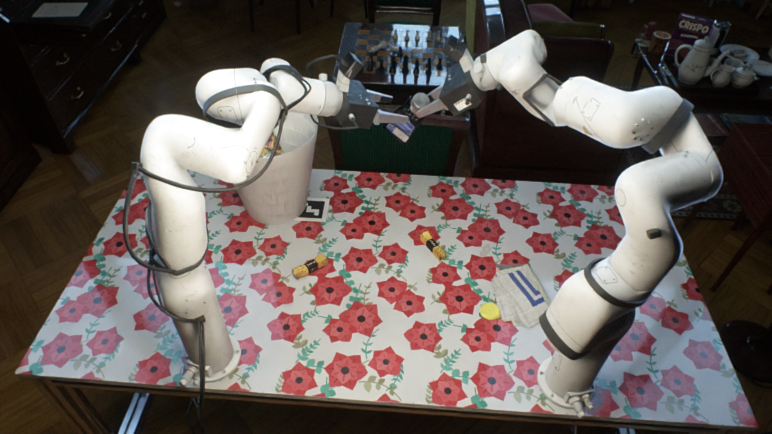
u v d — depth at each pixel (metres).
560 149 2.467
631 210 0.789
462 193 1.647
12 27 2.474
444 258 1.460
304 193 1.514
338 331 1.289
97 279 1.386
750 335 2.163
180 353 1.239
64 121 2.904
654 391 1.193
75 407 1.337
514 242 1.506
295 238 1.502
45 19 2.469
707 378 1.218
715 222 2.684
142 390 1.230
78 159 2.940
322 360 1.233
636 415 1.153
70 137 2.952
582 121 0.877
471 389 1.189
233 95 0.903
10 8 2.542
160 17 4.085
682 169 0.794
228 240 1.491
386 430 1.905
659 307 1.357
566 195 1.650
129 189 0.841
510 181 1.692
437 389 1.188
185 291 0.991
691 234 2.621
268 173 1.353
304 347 1.257
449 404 1.163
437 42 2.497
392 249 1.479
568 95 0.904
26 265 2.405
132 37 3.585
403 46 2.463
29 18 2.473
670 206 0.791
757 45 4.056
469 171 2.929
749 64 2.573
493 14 2.262
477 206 1.608
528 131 2.409
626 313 0.978
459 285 1.395
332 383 1.193
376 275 1.413
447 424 1.925
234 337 1.272
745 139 2.171
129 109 3.289
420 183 1.677
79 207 2.674
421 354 1.249
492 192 1.653
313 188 1.651
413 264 1.443
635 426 1.191
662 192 0.774
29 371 1.198
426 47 2.460
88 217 2.626
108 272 1.403
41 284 2.331
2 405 1.940
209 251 1.461
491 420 1.938
